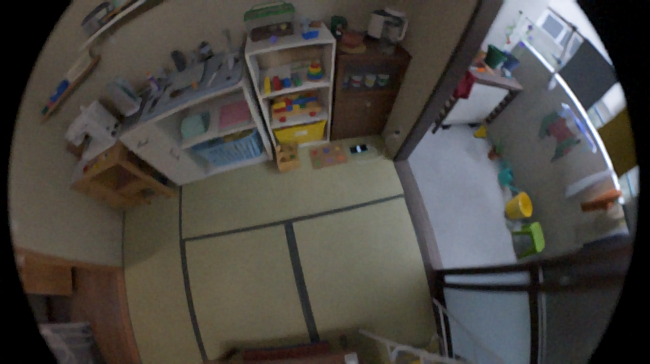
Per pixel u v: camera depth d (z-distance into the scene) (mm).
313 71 954
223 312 1092
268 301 1142
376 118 1344
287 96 1257
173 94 690
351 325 1093
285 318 1104
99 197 932
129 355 796
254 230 1309
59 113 474
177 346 940
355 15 840
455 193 1425
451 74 684
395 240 1297
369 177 1459
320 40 734
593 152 493
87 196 854
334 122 1302
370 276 1212
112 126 714
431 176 1474
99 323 839
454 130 1667
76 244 656
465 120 1560
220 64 780
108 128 676
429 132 1636
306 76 1016
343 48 826
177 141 985
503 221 1334
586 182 524
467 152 1579
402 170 1481
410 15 715
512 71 1093
